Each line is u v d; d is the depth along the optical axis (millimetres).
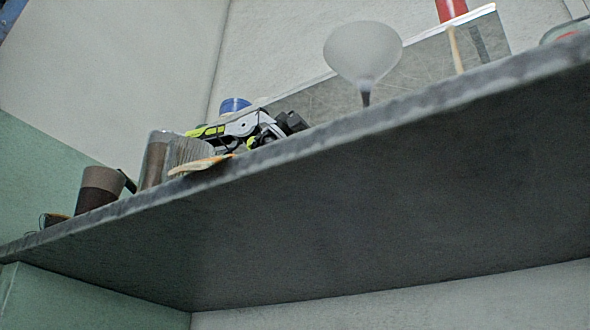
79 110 1217
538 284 745
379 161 455
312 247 692
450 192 510
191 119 1623
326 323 968
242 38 1829
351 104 1130
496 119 382
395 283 864
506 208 543
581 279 705
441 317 824
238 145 1067
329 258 738
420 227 606
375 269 784
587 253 689
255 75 1627
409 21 1269
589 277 699
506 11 1070
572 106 360
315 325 982
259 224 617
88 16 1329
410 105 396
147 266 834
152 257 780
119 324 1025
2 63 1046
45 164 1084
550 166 449
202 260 779
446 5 1013
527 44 989
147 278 915
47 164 1089
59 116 1156
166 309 1158
